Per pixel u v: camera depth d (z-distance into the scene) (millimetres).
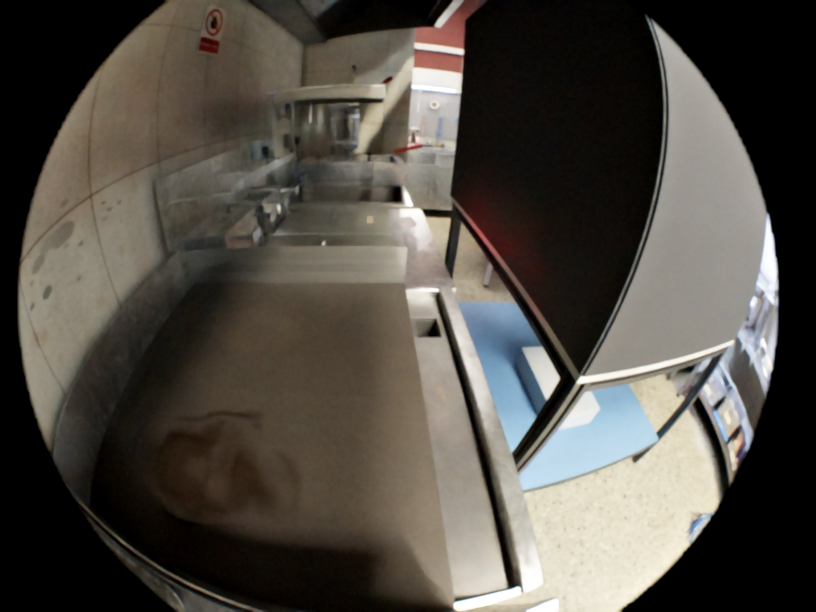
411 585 192
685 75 137
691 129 200
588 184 430
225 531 211
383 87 899
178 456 272
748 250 315
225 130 789
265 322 511
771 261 483
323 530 240
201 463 275
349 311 554
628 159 315
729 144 175
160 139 462
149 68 292
